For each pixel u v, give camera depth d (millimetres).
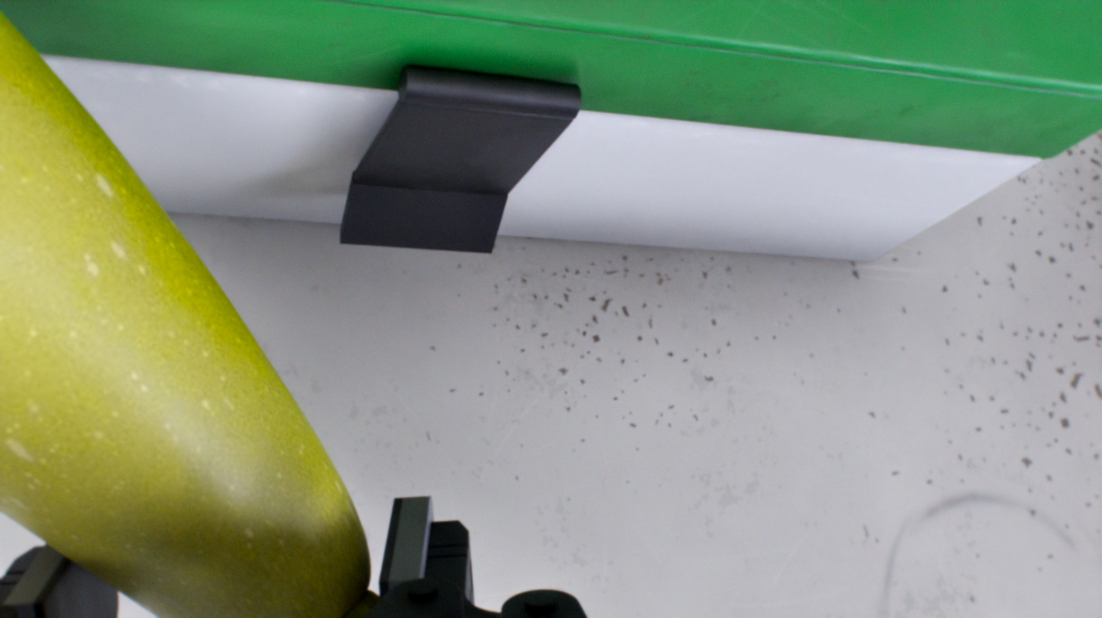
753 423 443
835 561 439
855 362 463
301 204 394
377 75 324
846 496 447
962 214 496
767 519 435
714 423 438
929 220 436
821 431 451
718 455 436
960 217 495
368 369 406
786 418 448
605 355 432
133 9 290
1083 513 476
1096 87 355
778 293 460
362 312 410
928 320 478
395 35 307
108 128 341
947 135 375
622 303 440
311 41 307
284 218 403
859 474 451
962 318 483
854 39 332
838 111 357
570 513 414
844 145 377
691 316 447
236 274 401
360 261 414
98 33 298
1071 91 354
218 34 302
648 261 447
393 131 330
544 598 221
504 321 424
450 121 326
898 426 461
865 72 337
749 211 419
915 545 450
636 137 365
